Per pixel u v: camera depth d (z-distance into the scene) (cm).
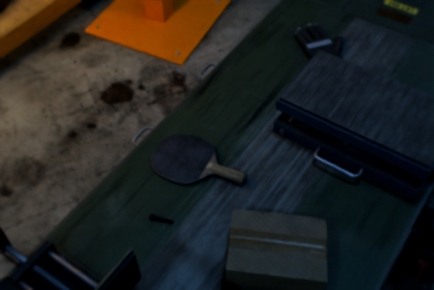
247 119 148.4
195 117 149.1
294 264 111.0
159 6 252.7
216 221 127.9
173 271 120.0
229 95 154.3
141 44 250.0
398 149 124.2
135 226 127.4
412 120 129.6
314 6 179.7
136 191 133.7
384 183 132.9
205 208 130.2
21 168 207.0
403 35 169.7
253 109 150.8
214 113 150.0
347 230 126.2
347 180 135.1
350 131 128.3
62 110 225.8
